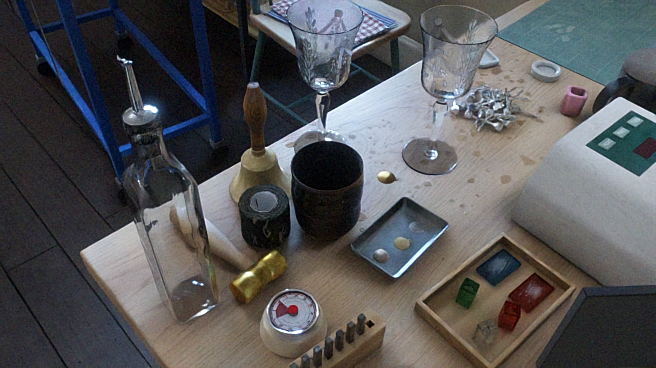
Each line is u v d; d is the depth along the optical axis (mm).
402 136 788
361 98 850
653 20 1053
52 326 1437
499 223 677
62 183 1803
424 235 657
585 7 1082
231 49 2408
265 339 548
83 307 1480
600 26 1030
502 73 911
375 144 774
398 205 678
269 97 1876
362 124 805
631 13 1070
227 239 620
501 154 768
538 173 628
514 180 731
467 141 785
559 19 1044
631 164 596
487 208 694
